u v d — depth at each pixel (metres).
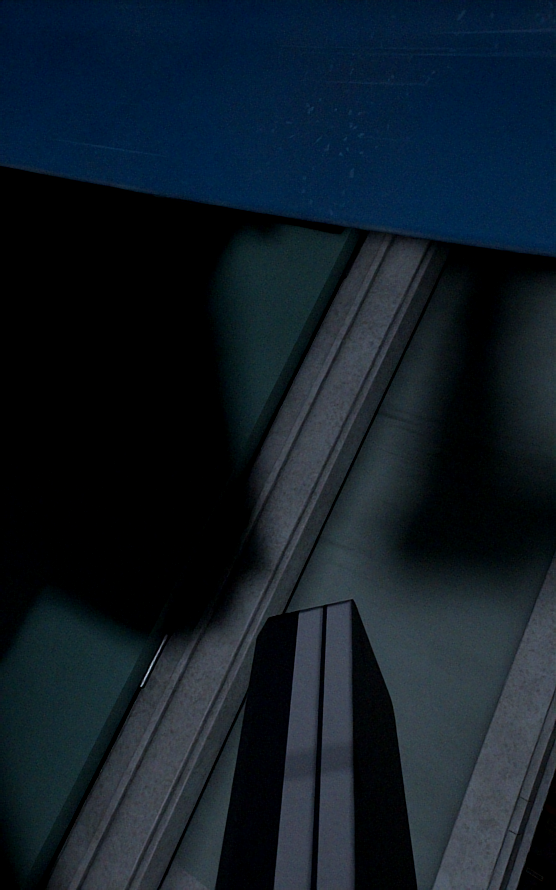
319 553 1.351
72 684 1.269
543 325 1.356
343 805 0.067
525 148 0.098
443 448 1.338
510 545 1.234
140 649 1.248
